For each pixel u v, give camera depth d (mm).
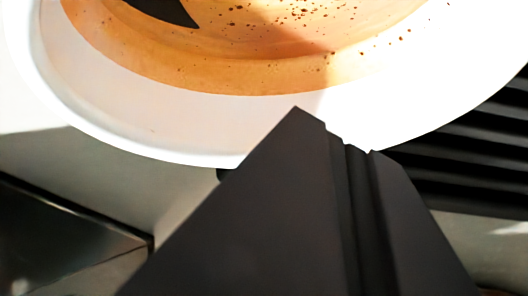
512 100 238
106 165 261
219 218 57
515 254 339
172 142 143
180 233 53
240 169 63
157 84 144
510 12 129
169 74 145
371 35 146
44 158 255
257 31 143
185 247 53
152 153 142
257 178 63
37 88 126
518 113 240
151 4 136
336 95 149
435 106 141
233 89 149
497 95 236
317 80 150
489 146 259
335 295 57
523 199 289
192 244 53
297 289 55
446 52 141
